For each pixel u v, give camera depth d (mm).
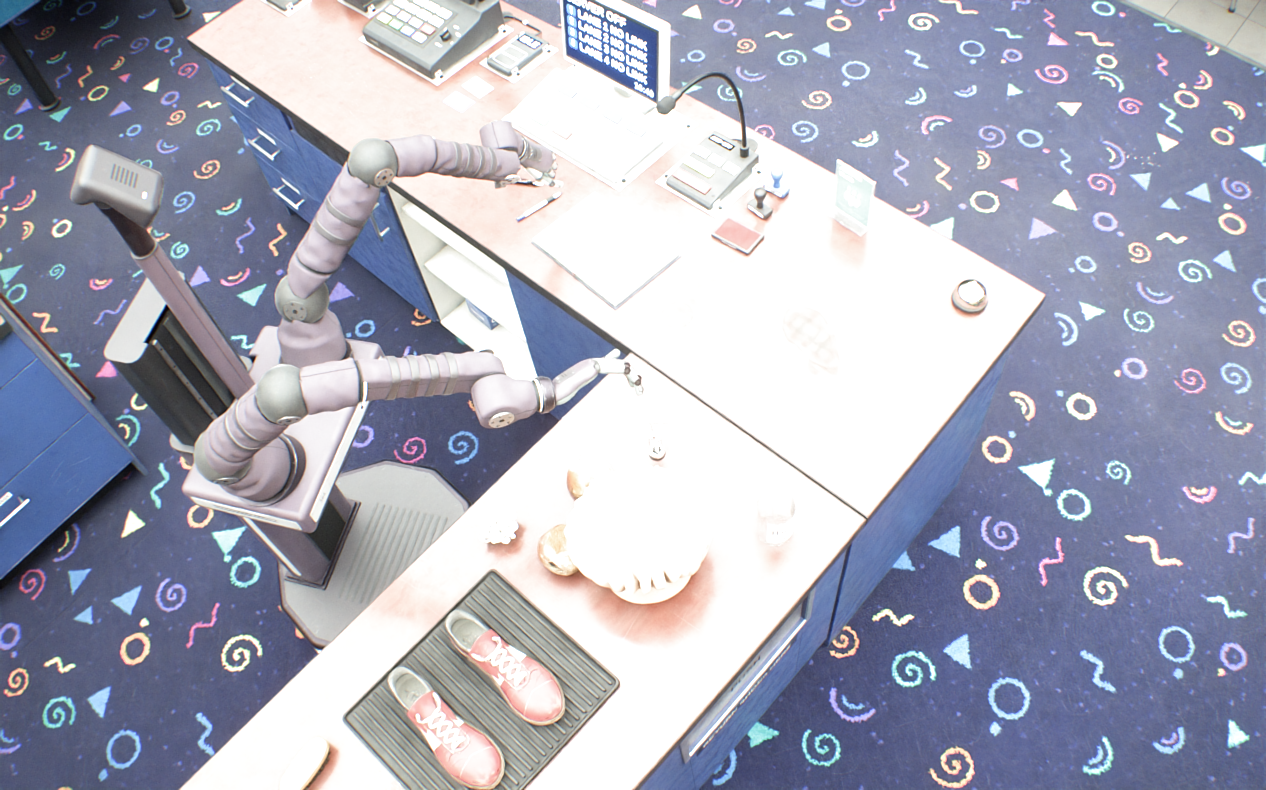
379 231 2985
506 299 3035
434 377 1702
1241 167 3599
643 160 2596
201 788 1812
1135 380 3137
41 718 2839
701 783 2454
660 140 2608
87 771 2740
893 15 4230
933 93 3939
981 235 3518
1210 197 3529
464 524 2076
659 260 2392
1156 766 2489
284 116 3028
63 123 4415
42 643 2978
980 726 2606
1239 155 3633
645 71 2515
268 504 2020
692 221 2469
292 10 3140
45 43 4822
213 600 3015
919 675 2701
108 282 3806
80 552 3148
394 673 1819
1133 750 2520
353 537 2809
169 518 3190
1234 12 4106
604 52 2582
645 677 1867
